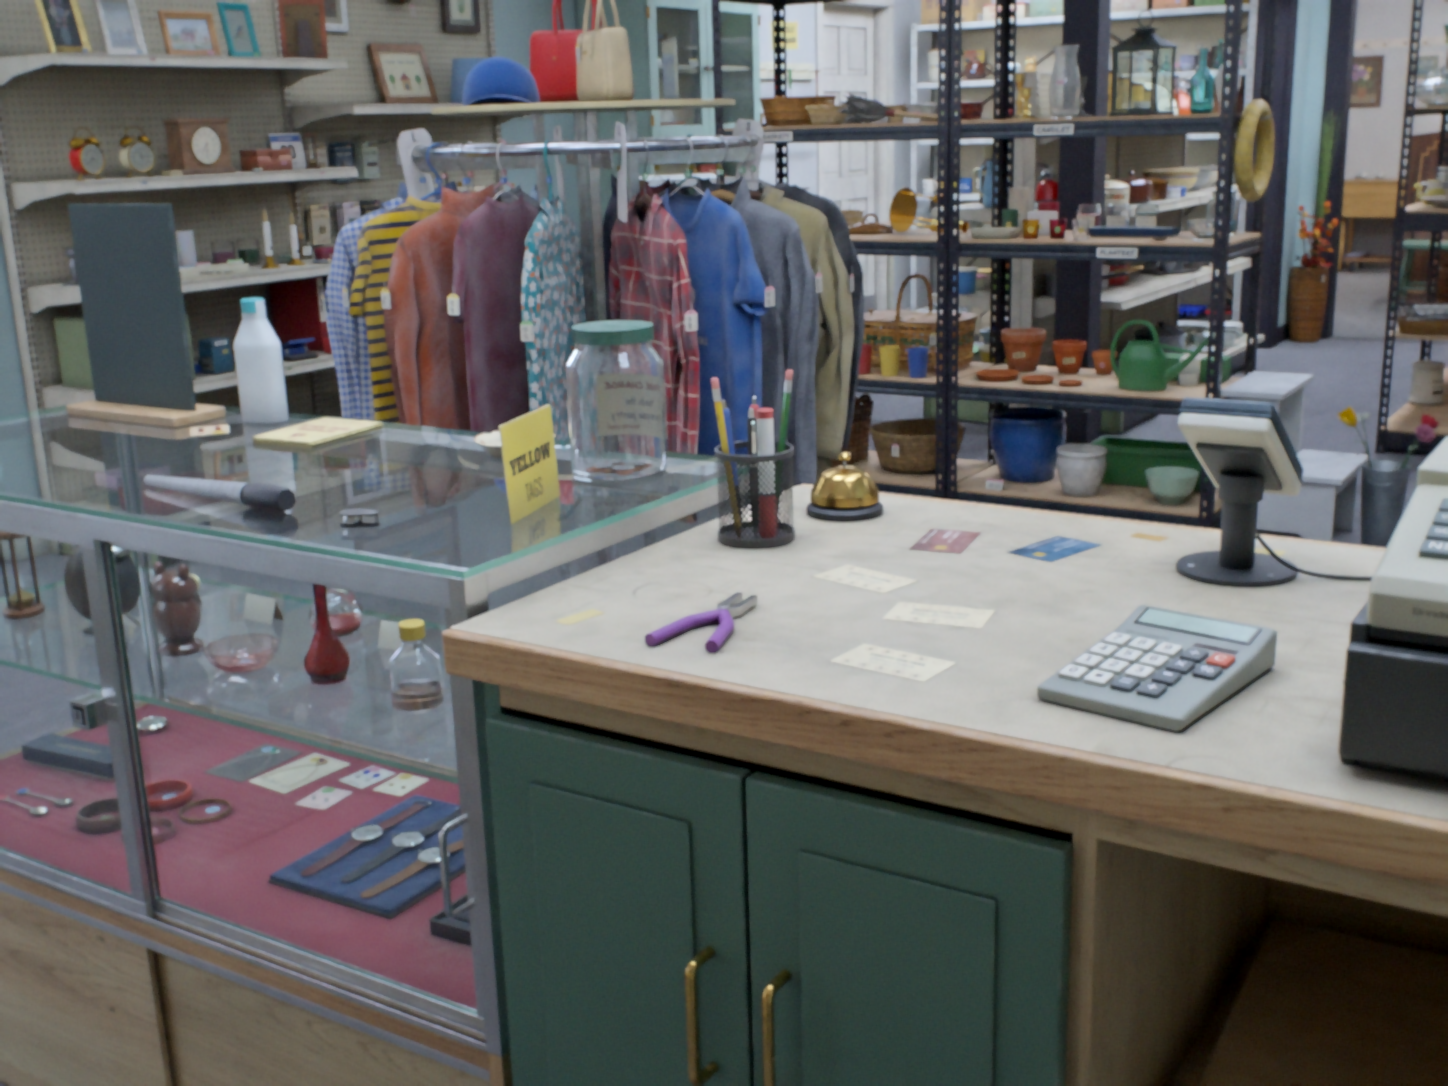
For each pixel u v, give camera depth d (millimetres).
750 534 1589
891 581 1465
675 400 3566
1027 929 1125
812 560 1545
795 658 1264
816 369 3871
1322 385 7749
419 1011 1606
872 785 1192
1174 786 1021
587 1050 1401
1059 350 5383
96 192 4842
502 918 1426
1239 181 4655
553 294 3526
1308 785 998
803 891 1223
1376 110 13007
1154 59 4848
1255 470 1417
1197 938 1385
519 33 6995
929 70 9946
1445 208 5967
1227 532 1446
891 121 5448
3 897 1988
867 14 9841
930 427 5846
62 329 5068
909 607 1385
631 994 1354
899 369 5578
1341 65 8866
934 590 1435
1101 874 1119
